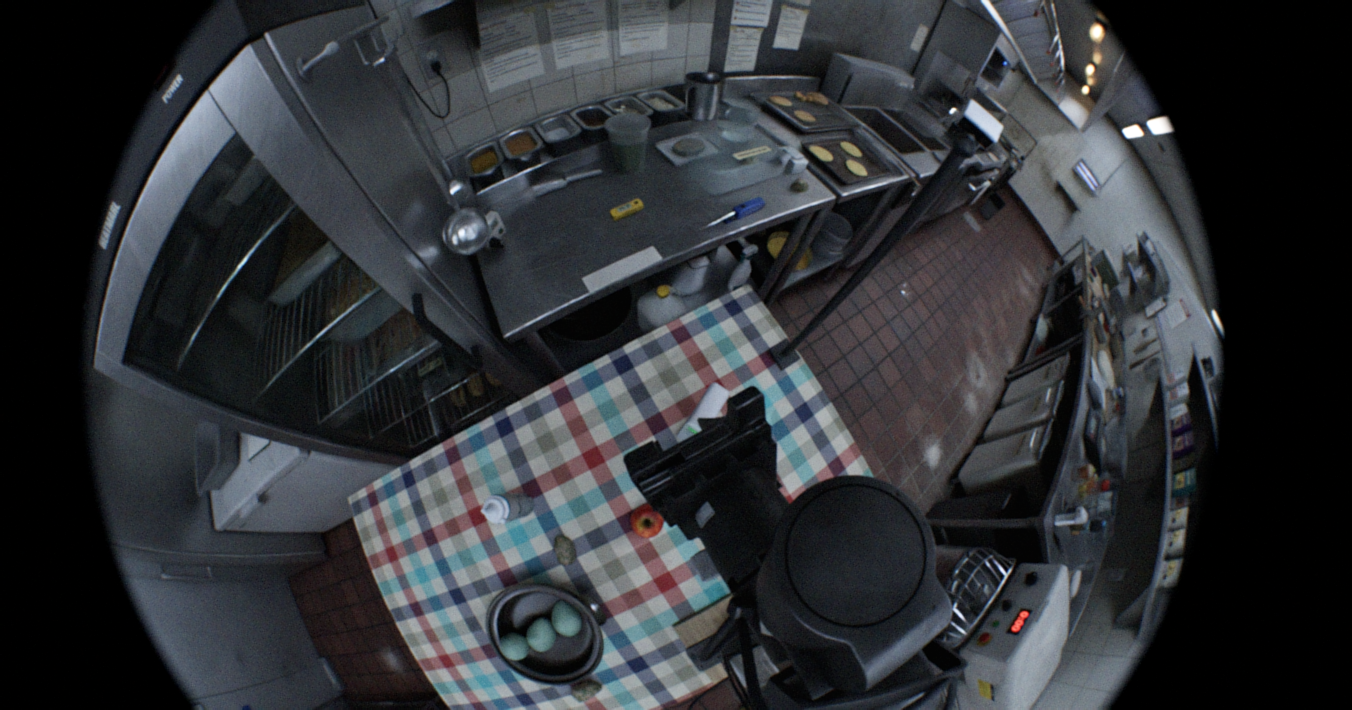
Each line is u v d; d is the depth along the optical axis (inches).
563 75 30.65
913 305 69.05
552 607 20.77
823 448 25.88
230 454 18.51
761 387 27.73
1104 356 23.26
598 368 28.14
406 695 34.07
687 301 55.94
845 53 38.96
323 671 28.72
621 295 53.83
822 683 2.76
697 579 22.32
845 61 34.22
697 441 6.91
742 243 60.77
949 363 63.60
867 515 3.27
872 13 28.38
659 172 32.40
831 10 28.49
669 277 51.01
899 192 42.42
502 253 28.43
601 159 33.27
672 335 29.27
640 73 34.96
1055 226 81.01
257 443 21.65
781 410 27.05
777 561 3.16
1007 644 10.96
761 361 28.55
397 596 20.00
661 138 34.08
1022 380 51.64
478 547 22.61
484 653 19.01
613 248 28.50
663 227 29.44
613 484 24.90
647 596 21.81
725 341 29.15
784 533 3.41
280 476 22.19
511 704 17.09
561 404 27.03
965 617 25.10
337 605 40.09
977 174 49.28
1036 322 70.96
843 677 2.29
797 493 24.62
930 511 50.52
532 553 22.74
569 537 23.35
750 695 3.12
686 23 28.87
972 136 6.17
